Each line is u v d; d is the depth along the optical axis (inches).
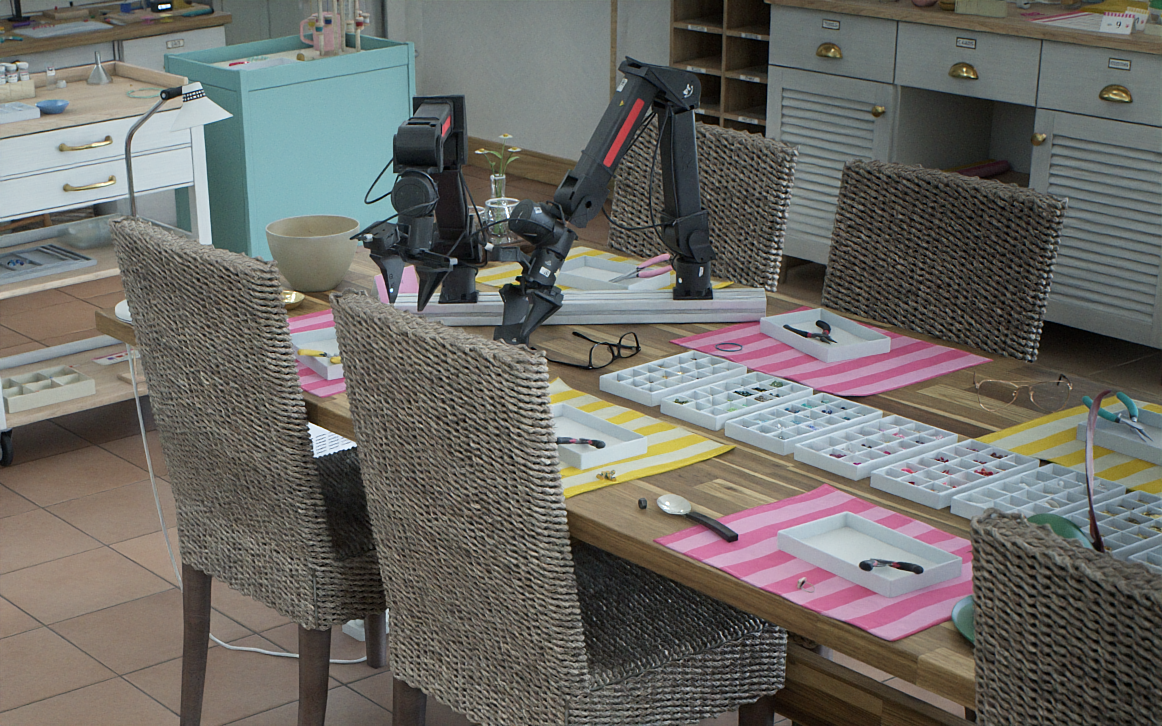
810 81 252.93
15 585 193.60
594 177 145.58
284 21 380.16
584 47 309.50
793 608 108.76
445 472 124.79
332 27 235.95
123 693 172.32
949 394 136.51
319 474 161.45
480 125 334.44
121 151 214.49
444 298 155.21
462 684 134.62
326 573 146.64
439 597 132.70
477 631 130.87
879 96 244.98
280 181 226.59
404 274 162.06
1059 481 120.29
